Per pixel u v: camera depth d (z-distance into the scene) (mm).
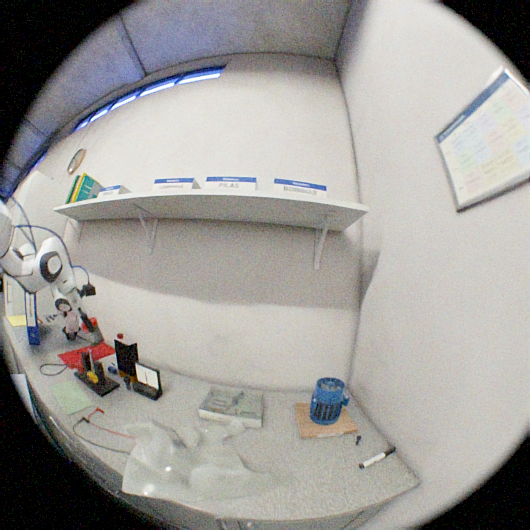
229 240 777
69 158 772
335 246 806
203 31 654
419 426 239
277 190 607
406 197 478
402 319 459
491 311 173
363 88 667
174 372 668
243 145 852
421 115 330
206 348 703
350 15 452
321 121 917
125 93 1018
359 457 273
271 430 421
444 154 284
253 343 723
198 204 608
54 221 564
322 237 713
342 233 817
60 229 644
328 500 135
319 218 683
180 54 876
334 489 169
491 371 130
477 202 214
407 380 360
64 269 269
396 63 334
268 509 112
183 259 750
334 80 1025
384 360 499
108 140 819
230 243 775
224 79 954
